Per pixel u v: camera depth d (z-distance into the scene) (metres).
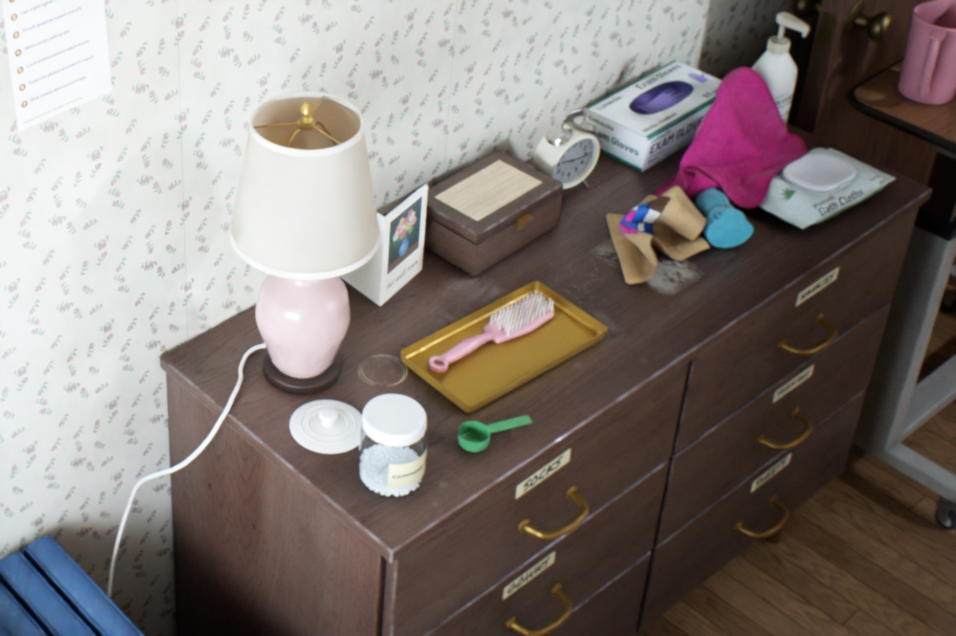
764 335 2.265
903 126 2.578
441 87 2.315
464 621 2.053
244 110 2.065
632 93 2.569
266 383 2.103
